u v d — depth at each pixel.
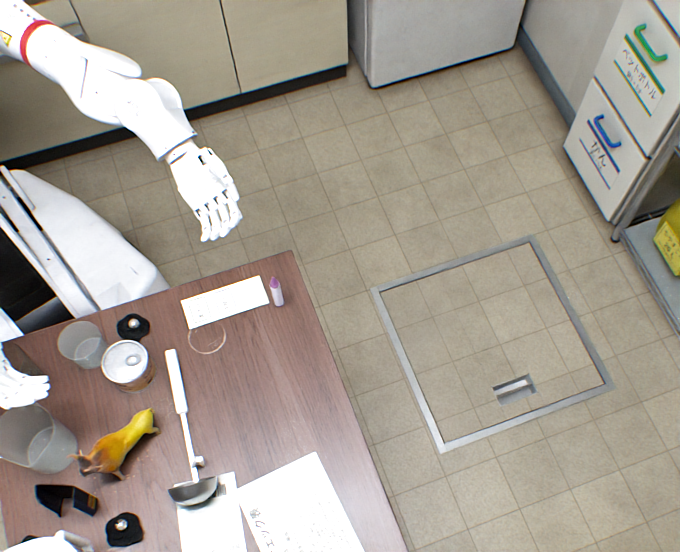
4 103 1.894
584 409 1.894
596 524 1.781
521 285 2.032
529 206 2.133
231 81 2.115
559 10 2.082
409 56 2.170
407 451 1.846
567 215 2.122
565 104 2.215
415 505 1.794
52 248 1.684
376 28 2.019
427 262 2.057
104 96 1.047
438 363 1.939
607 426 1.877
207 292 1.227
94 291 1.586
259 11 1.928
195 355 1.184
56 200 1.675
